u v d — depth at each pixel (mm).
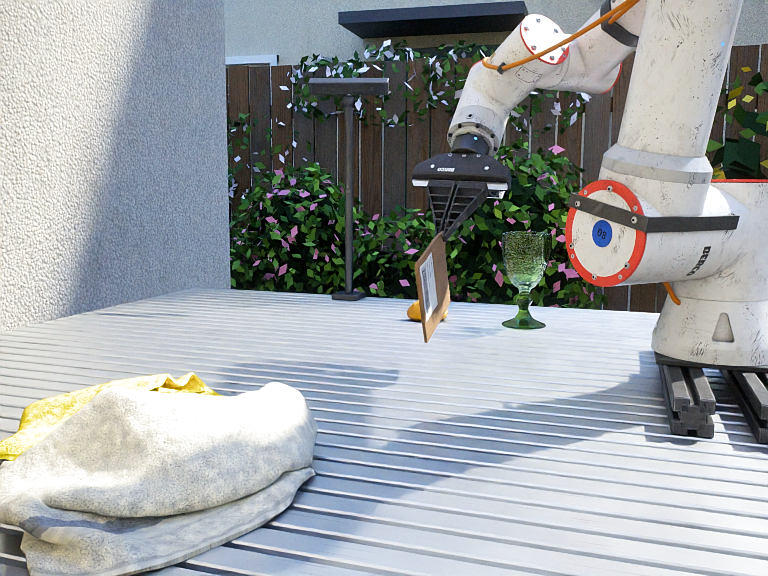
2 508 496
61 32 1508
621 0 955
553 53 990
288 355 1071
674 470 645
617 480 624
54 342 1149
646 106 747
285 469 587
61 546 481
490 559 490
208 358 1053
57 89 1504
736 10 713
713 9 702
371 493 592
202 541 503
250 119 4315
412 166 4090
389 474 632
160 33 1851
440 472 638
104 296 1680
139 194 1794
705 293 851
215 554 493
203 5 2047
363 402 841
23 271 1435
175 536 509
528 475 631
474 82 1078
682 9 708
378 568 479
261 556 491
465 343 1160
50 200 1498
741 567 480
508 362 1037
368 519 552
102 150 1651
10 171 1391
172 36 1904
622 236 766
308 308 1481
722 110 3631
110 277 1699
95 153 1628
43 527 473
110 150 1678
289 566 478
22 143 1418
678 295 881
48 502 502
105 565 463
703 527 541
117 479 539
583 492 600
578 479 623
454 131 1066
